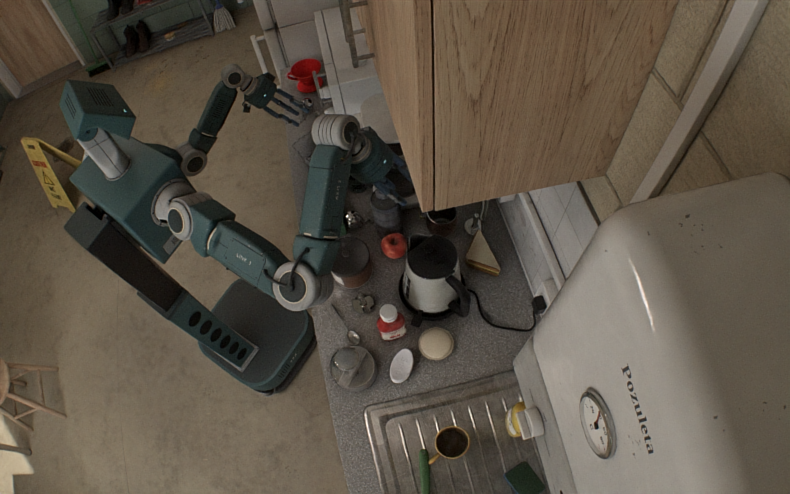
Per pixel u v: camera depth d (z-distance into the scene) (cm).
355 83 134.9
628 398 30.9
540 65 49.2
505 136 59.9
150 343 222.8
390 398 117.1
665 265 28.1
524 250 127.5
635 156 63.4
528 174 69.3
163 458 194.0
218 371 214.6
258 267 92.0
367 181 97.9
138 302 234.4
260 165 271.8
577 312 38.4
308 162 152.1
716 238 28.5
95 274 244.8
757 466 20.9
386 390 118.1
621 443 32.8
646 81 54.2
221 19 335.2
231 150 279.6
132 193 94.8
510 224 134.9
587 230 85.0
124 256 106.0
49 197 264.7
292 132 161.3
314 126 86.7
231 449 196.2
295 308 88.9
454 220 129.8
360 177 96.3
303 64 167.6
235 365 188.6
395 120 77.8
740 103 38.4
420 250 111.4
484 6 40.6
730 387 23.6
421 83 48.9
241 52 328.6
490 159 63.9
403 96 61.2
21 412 204.2
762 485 20.2
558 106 56.3
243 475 190.2
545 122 58.8
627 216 30.7
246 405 206.2
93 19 316.4
